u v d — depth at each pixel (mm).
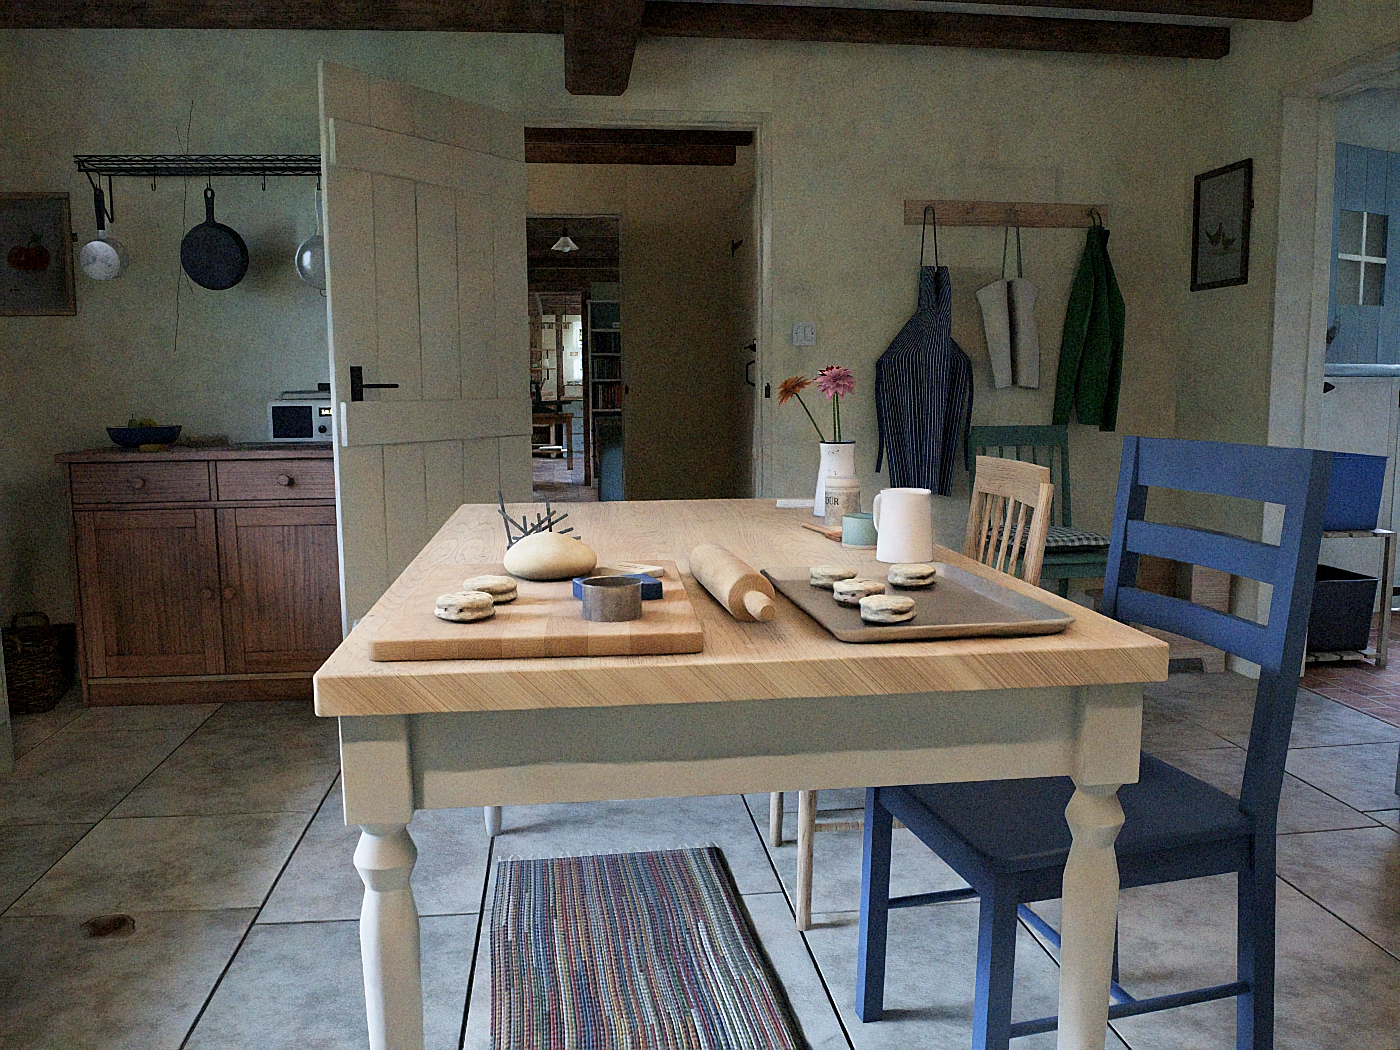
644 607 1206
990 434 4038
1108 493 4277
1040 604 1230
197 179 3730
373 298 3313
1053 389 4195
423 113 3423
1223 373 3938
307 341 3845
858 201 4012
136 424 3617
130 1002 1826
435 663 1054
